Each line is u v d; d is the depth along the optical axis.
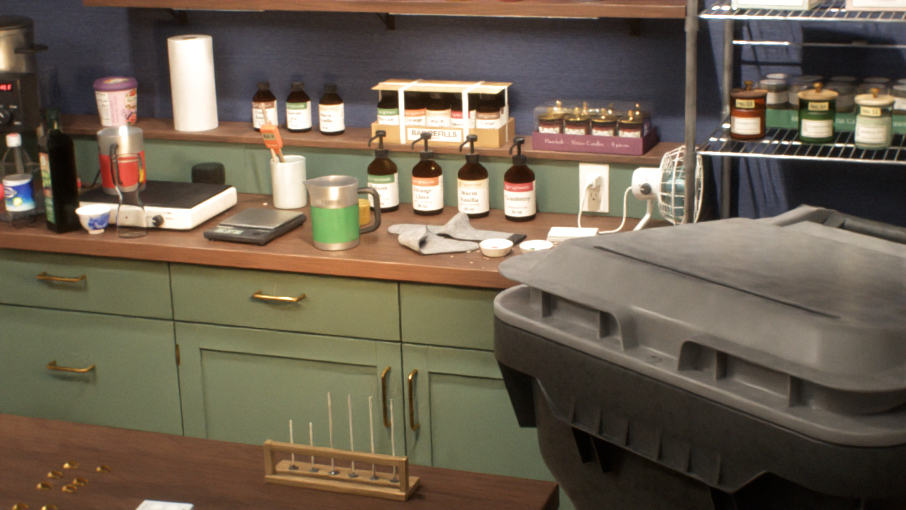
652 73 3.726
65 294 3.792
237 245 3.565
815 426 2.065
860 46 3.499
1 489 2.310
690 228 2.755
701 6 3.618
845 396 2.087
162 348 3.740
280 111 4.091
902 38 3.509
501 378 3.454
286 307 3.591
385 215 3.771
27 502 2.265
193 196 3.769
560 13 3.551
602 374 2.382
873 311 2.227
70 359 3.842
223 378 3.714
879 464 2.047
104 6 3.948
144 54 4.182
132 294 3.725
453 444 3.552
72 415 3.888
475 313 3.431
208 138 3.997
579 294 2.433
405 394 3.548
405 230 3.610
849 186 3.642
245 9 3.817
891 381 2.049
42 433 2.506
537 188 3.743
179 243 3.595
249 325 3.638
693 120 3.243
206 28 4.097
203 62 3.998
